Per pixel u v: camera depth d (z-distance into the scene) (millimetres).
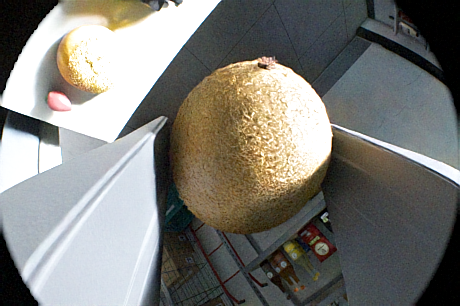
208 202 58
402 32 1566
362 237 56
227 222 63
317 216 1337
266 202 54
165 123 63
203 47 1183
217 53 1260
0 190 159
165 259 1849
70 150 1147
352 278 59
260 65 50
